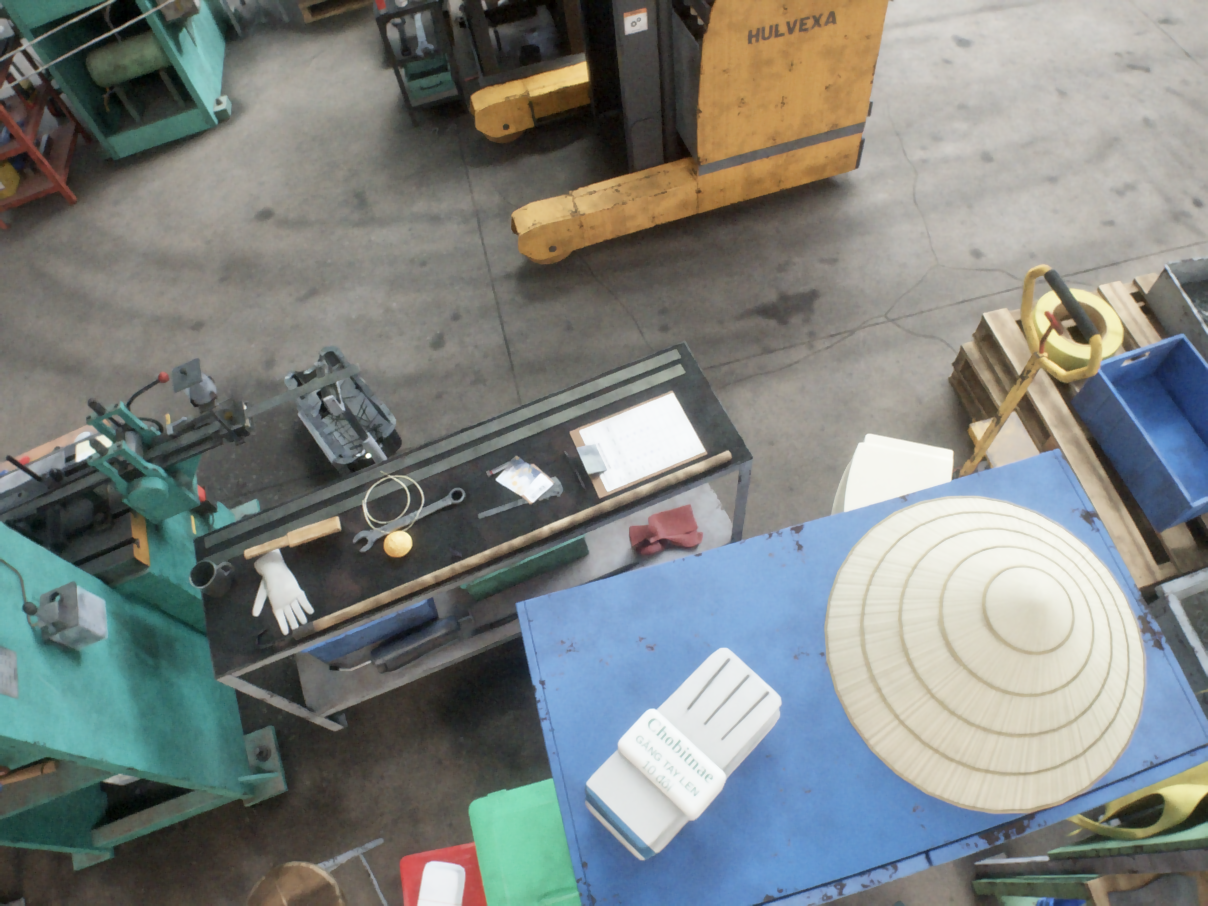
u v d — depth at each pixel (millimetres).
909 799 874
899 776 887
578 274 3548
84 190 4329
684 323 3353
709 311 3370
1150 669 907
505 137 4005
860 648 933
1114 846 1463
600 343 3347
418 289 3610
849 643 947
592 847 887
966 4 4304
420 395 3316
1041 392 2565
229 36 4960
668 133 3363
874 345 3201
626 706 962
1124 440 2320
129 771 1958
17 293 3965
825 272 3411
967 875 2247
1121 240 3346
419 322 3512
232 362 3526
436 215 3837
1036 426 2629
